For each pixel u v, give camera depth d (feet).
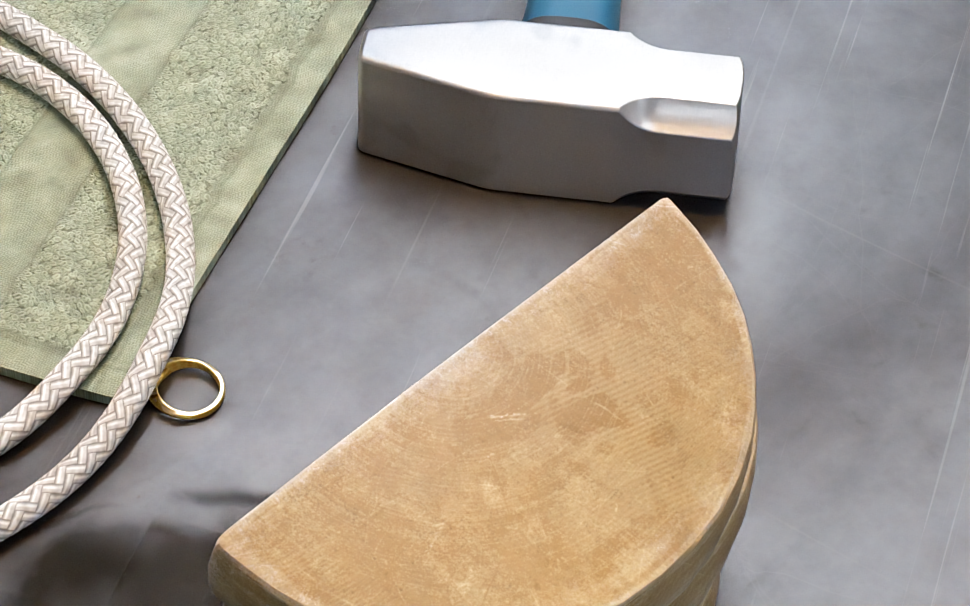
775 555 2.314
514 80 2.582
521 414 1.957
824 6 2.849
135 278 2.516
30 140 2.691
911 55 2.789
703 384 1.983
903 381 2.458
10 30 2.791
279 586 1.876
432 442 1.941
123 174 2.612
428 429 1.947
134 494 2.373
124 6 2.843
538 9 2.695
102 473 2.391
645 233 2.056
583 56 2.608
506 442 1.944
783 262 2.572
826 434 2.413
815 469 2.383
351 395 2.455
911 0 2.854
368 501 1.913
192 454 2.406
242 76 2.757
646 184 2.605
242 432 2.424
